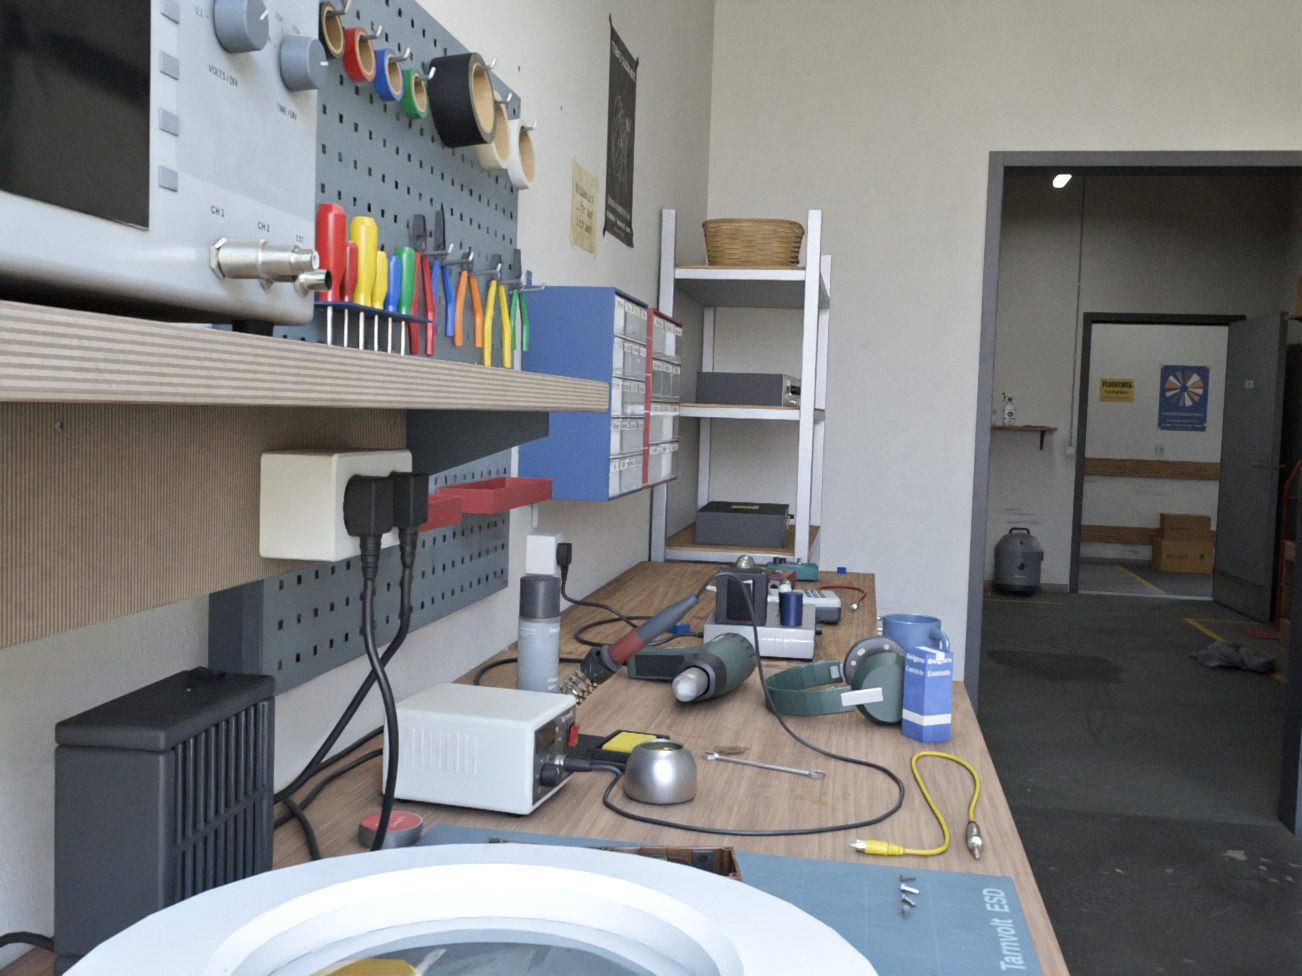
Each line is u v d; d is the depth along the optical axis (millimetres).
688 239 3760
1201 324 9262
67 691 889
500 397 722
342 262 1173
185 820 758
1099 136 3935
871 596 2638
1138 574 10781
